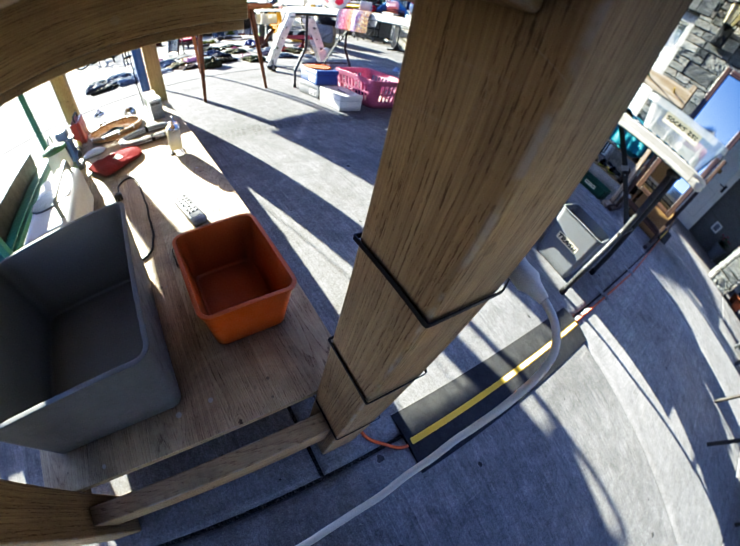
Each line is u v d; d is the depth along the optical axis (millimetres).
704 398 698
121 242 556
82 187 694
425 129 112
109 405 392
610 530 535
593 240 759
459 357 802
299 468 676
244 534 610
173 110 1228
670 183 425
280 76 2232
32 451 674
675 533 468
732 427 593
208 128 1523
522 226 119
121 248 567
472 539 585
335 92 1615
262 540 605
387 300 216
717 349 861
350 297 271
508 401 195
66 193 603
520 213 107
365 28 987
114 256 574
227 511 633
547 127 62
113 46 207
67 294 582
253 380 536
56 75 201
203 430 496
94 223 490
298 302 611
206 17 211
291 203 1107
